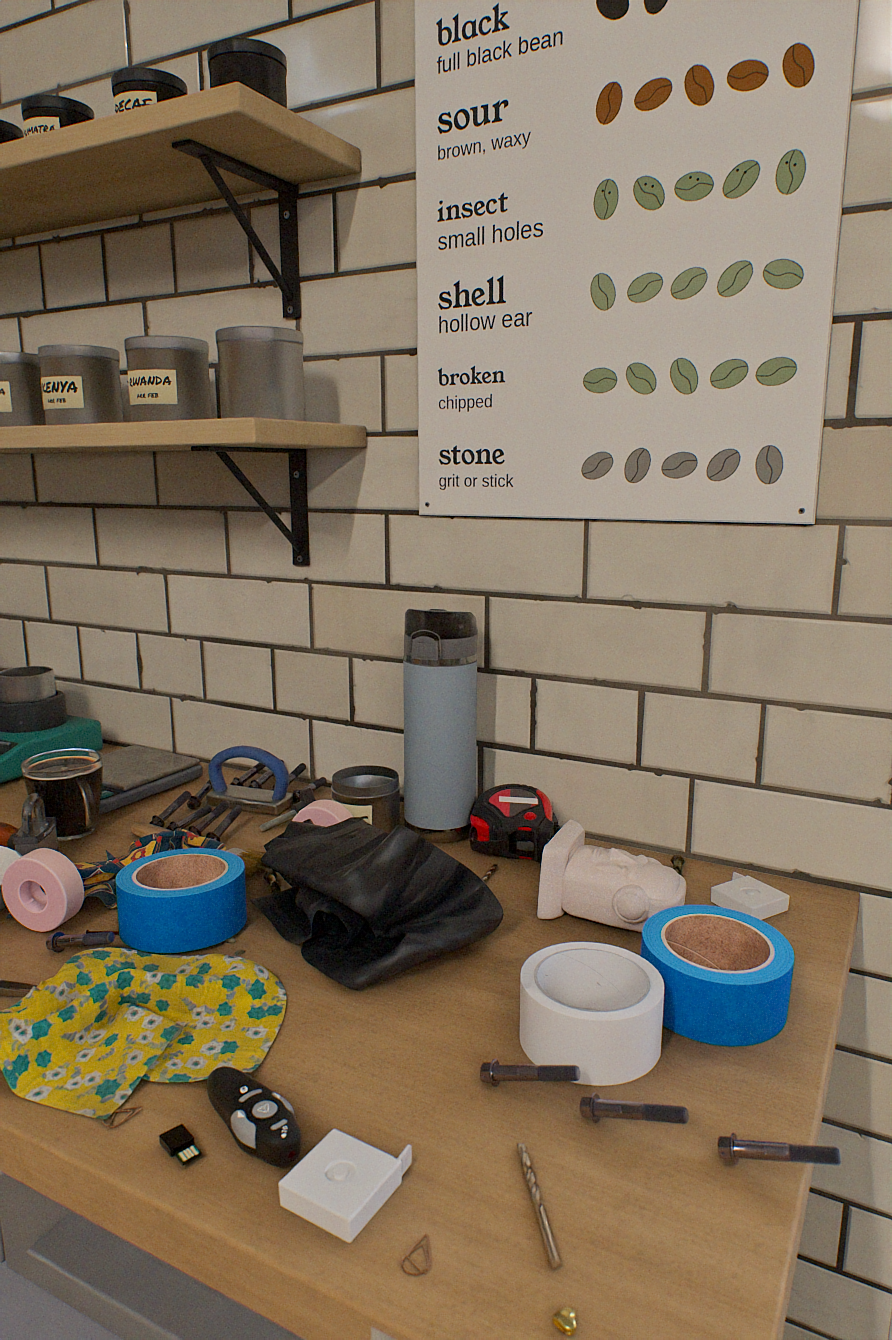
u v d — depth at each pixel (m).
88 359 1.058
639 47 0.817
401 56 0.933
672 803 0.949
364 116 0.965
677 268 0.838
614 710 0.960
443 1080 0.602
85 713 1.368
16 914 0.799
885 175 0.753
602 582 0.939
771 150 0.783
